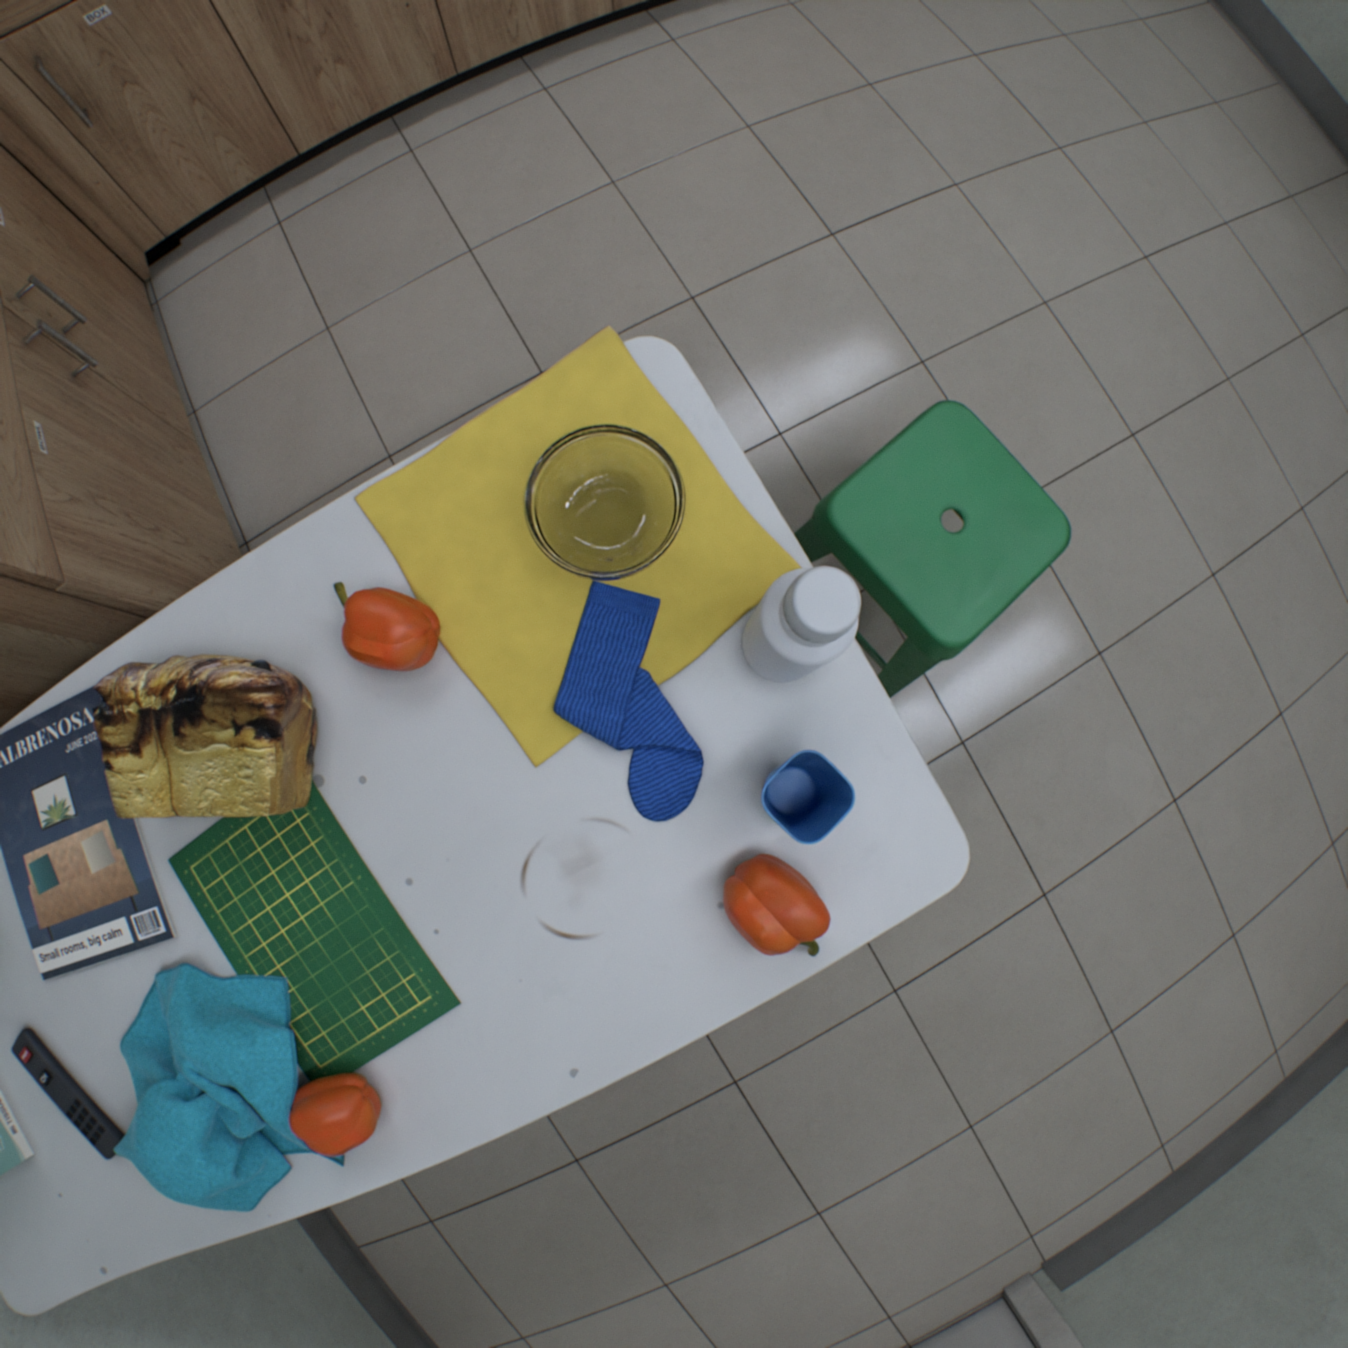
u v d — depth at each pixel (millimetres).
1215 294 1621
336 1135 655
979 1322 1319
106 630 965
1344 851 1478
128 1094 717
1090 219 1636
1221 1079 1423
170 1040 722
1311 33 1585
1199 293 1620
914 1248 1388
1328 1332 910
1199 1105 1417
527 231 1616
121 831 745
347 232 1618
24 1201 695
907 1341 1359
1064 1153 1410
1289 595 1541
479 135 1647
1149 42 1721
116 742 665
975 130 1660
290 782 703
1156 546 1549
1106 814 1489
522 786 759
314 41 1262
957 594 1088
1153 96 1693
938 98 1670
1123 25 1726
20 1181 698
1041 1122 1419
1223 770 1498
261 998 727
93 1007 727
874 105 1663
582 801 758
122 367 1223
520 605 777
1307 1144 1215
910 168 1643
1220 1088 1420
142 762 670
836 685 771
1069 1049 1436
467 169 1635
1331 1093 1289
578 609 777
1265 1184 1198
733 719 767
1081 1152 1409
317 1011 730
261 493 1550
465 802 757
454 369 1579
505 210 1622
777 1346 1359
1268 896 1468
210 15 1068
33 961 731
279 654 771
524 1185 1403
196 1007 683
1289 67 1674
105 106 1104
